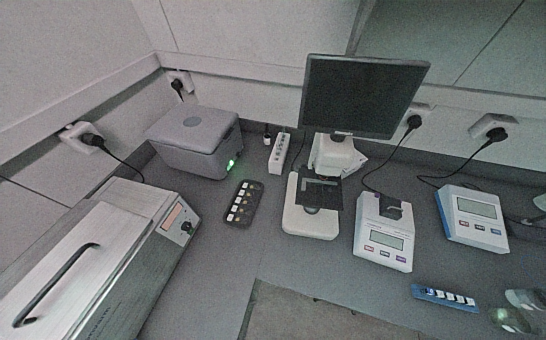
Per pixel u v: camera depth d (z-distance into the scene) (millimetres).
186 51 668
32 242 484
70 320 283
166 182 705
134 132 694
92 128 518
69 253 320
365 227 537
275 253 545
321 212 576
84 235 339
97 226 353
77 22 474
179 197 455
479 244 537
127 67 592
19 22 388
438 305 469
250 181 697
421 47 482
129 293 368
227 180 714
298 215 569
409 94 256
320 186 500
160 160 777
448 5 413
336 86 264
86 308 297
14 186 432
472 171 727
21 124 404
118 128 633
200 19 572
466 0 400
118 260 339
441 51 478
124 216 377
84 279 311
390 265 503
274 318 1147
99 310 312
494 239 537
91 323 303
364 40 503
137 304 397
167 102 813
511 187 706
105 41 542
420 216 625
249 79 688
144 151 739
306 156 800
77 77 498
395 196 675
